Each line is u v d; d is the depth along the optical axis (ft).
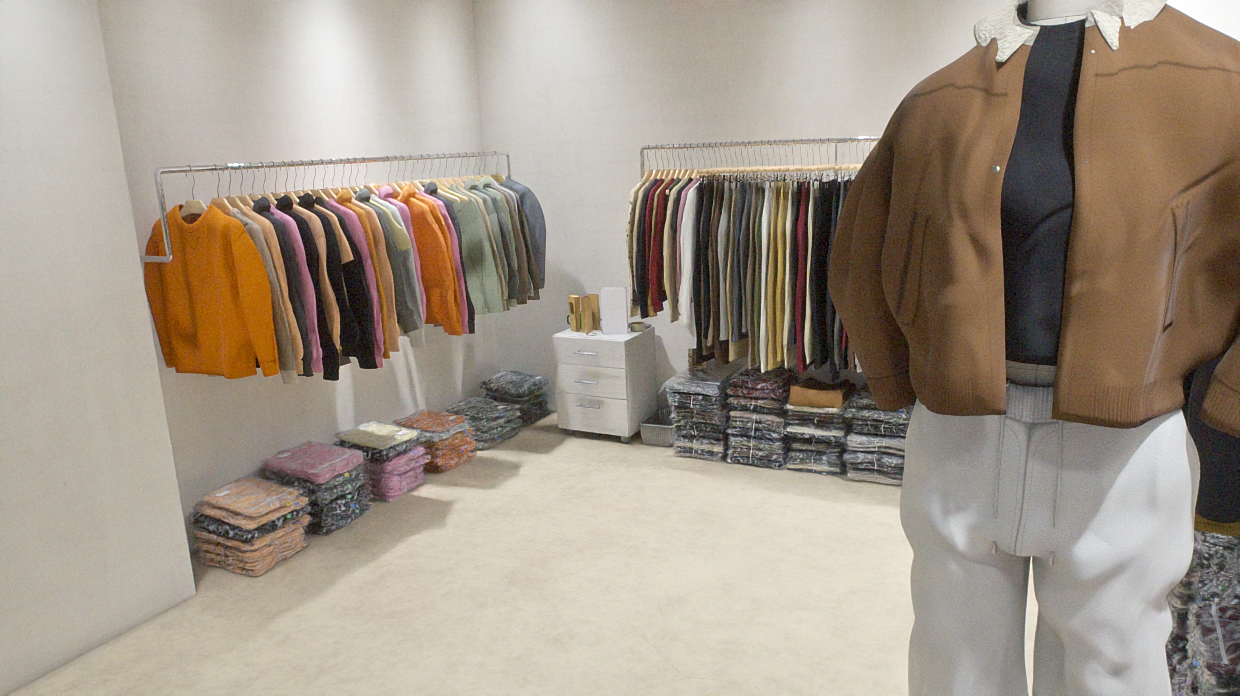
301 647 9.774
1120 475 3.596
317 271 11.413
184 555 10.874
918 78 13.474
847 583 10.668
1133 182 3.254
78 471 9.625
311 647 9.766
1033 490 3.747
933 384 3.696
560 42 16.145
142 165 11.148
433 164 16.156
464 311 14.040
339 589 11.043
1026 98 3.495
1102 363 3.338
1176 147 3.238
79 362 9.552
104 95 9.594
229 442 12.605
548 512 13.100
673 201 13.985
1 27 8.641
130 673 9.413
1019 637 4.220
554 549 11.891
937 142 3.713
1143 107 3.281
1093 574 3.684
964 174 3.569
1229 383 3.470
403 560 11.755
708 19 14.777
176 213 10.749
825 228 13.348
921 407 4.140
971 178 3.543
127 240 9.940
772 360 13.899
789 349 13.808
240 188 11.254
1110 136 3.293
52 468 9.373
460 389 17.347
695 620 9.988
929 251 3.743
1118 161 3.276
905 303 3.974
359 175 14.517
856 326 4.336
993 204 3.490
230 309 10.568
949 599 4.113
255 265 10.425
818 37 14.020
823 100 14.202
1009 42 3.584
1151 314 3.298
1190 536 3.725
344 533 12.669
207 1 11.806
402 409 15.862
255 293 10.446
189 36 11.606
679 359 16.466
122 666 9.550
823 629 9.698
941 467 4.009
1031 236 3.426
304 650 9.712
